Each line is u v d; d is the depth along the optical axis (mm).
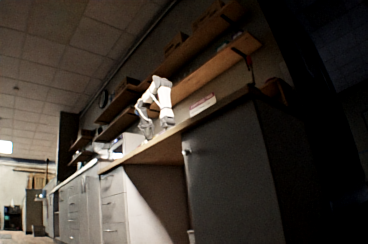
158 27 2542
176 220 1577
